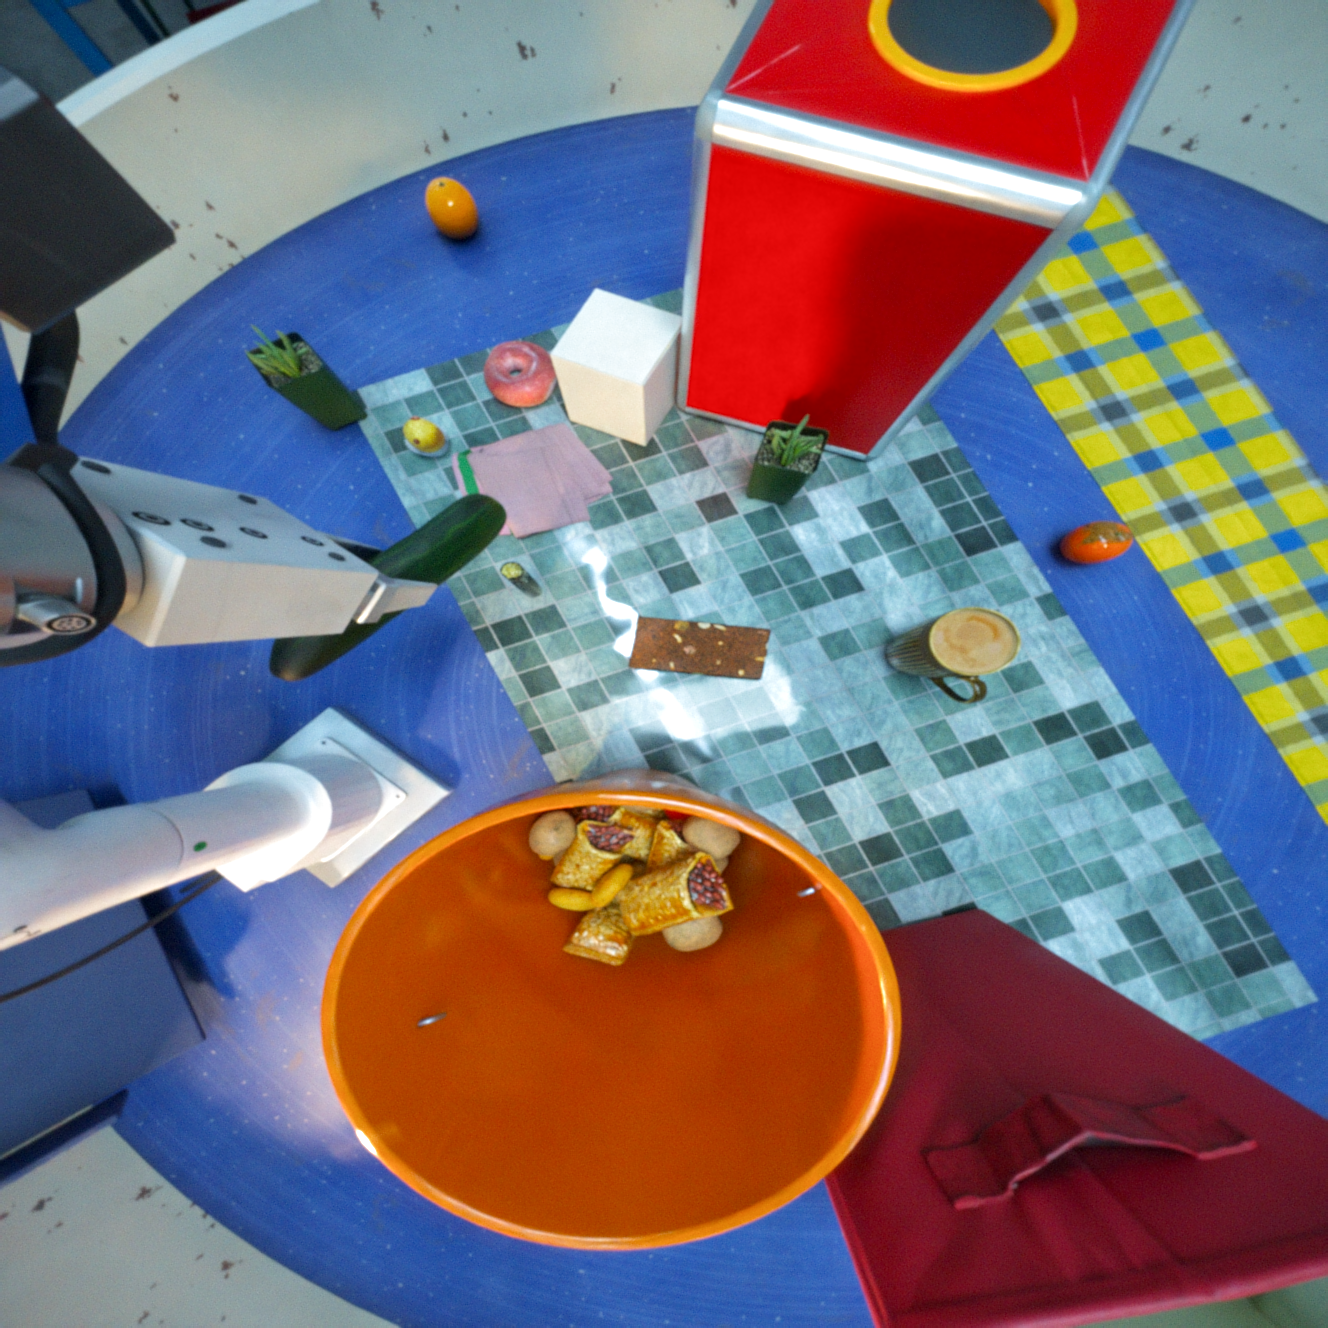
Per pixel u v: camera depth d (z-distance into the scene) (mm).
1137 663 466
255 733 471
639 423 449
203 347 500
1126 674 465
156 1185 436
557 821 352
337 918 457
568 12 443
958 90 237
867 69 239
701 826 338
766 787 460
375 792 434
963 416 486
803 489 481
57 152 71
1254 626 466
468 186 510
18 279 77
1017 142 236
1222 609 468
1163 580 471
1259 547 471
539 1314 430
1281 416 482
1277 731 459
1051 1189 207
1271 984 442
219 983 454
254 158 457
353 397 468
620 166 510
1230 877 450
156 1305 388
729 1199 183
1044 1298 173
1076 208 237
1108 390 485
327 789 378
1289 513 474
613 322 398
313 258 506
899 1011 182
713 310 355
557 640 473
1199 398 483
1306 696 461
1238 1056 439
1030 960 357
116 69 390
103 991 394
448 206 466
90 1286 379
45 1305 362
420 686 472
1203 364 486
